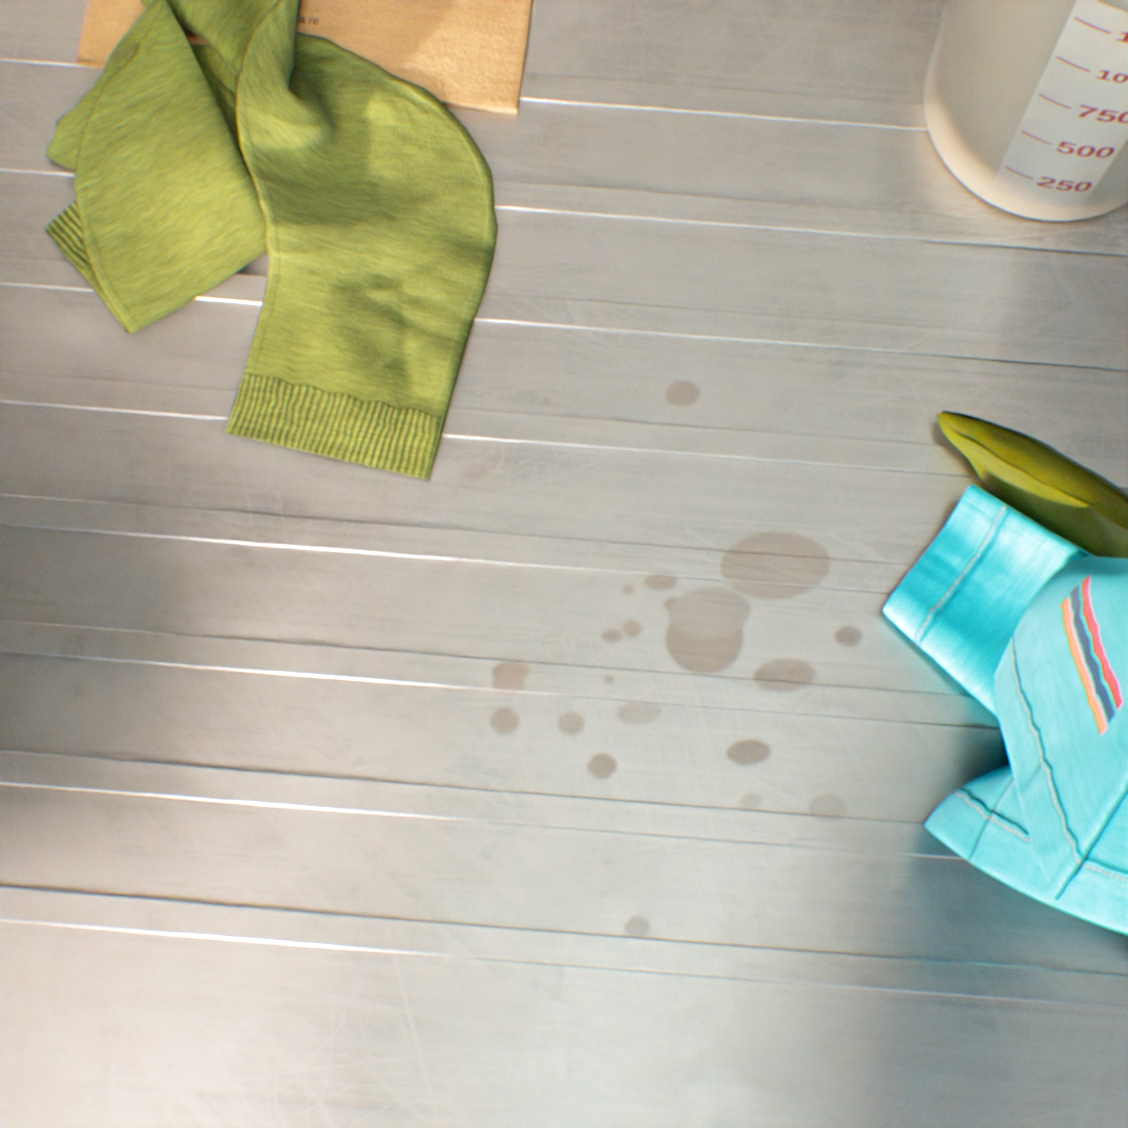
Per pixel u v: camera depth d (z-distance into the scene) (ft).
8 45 2.609
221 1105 2.231
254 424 2.454
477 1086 2.243
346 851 2.317
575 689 2.373
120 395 2.470
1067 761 1.999
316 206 2.524
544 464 2.460
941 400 2.495
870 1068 2.257
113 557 2.414
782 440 2.470
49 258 2.527
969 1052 2.264
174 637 2.382
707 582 2.420
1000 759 2.364
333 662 2.377
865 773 2.356
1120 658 1.936
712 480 2.458
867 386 2.498
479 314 2.511
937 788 2.352
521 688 2.372
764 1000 2.277
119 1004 2.261
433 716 2.365
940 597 2.371
